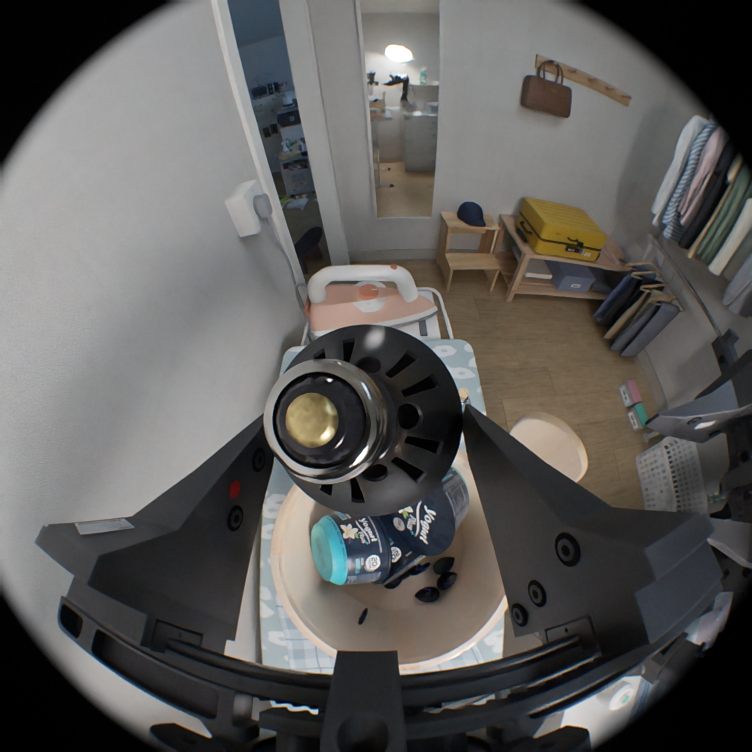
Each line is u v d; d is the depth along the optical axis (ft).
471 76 2.582
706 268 2.312
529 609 0.164
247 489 0.244
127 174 0.519
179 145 0.720
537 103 2.556
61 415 0.411
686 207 1.685
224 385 1.321
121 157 0.460
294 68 2.276
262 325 1.806
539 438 0.564
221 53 0.651
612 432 4.008
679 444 3.173
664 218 2.183
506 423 4.337
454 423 0.315
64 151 0.234
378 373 0.239
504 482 0.223
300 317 2.683
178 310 0.948
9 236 0.176
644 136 2.354
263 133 8.975
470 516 1.041
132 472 0.660
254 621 1.172
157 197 0.704
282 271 2.160
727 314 2.015
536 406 4.432
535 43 1.642
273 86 7.150
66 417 0.428
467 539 1.069
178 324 0.954
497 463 0.235
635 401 3.913
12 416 0.249
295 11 1.329
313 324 1.756
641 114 1.944
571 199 4.458
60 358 0.413
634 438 3.871
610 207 4.309
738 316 1.753
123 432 0.647
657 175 2.711
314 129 3.323
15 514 0.197
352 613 0.863
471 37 1.875
